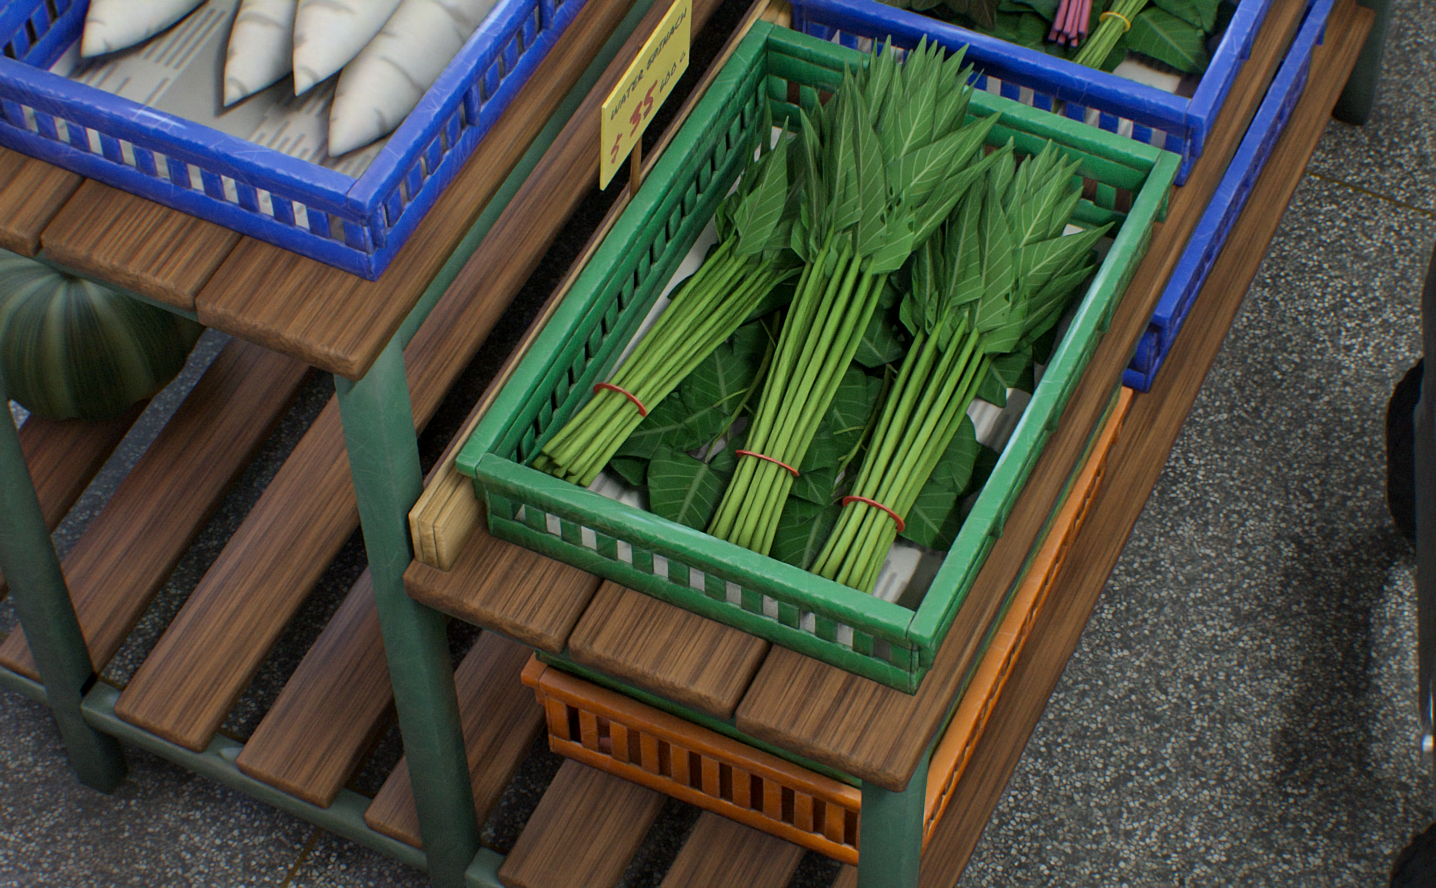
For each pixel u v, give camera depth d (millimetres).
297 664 2258
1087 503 2139
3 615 2289
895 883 1732
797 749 1631
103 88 1659
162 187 1592
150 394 2212
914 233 1712
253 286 1567
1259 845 2144
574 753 2025
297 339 1545
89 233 1595
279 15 1624
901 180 1696
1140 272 1831
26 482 1903
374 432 1613
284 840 2159
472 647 2095
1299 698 2224
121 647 2269
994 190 1733
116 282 1592
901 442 1684
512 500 1717
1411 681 2232
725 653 1656
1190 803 2168
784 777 1904
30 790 2187
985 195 1738
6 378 2168
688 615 1673
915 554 1692
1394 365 2430
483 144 1630
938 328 1715
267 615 2112
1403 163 2577
